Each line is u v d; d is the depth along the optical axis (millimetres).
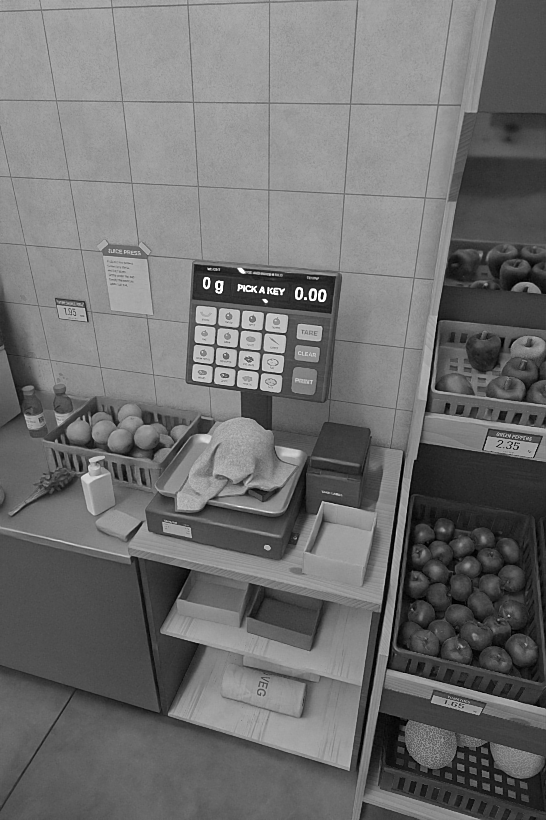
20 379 2032
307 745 1676
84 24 1383
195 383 1453
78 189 1603
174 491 1373
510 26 811
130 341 1811
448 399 1221
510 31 814
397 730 1684
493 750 1564
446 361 1415
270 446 1401
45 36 1423
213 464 1395
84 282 1751
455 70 1215
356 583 1243
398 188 1363
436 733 1543
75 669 1792
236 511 1338
